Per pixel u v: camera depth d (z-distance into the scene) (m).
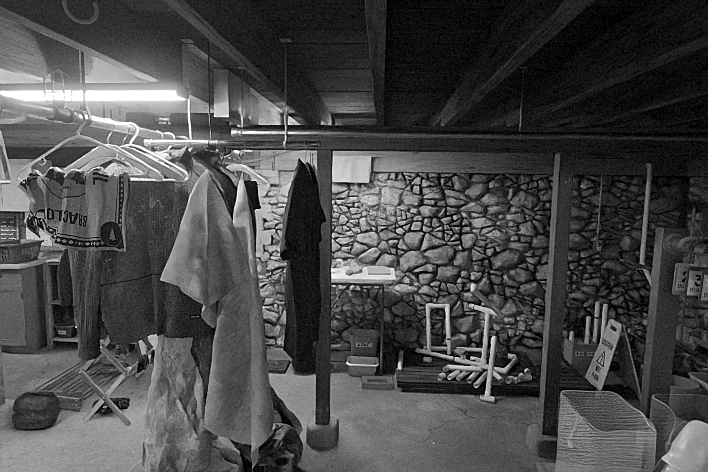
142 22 1.516
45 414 3.107
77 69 1.801
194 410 2.397
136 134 1.746
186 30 1.653
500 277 4.638
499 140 2.746
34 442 2.985
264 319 4.747
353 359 4.262
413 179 4.634
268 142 1.777
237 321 1.816
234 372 1.818
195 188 1.688
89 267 1.775
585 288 4.603
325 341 2.978
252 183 2.998
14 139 2.934
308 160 4.608
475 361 4.248
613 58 1.529
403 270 4.703
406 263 4.669
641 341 4.165
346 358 4.533
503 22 1.402
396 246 4.719
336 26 1.590
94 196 1.429
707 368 4.114
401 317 4.694
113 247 1.476
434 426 3.272
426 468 2.782
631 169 4.422
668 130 2.680
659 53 1.271
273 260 4.793
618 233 4.526
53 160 4.771
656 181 4.470
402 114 3.532
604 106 2.423
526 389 3.744
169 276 1.721
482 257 4.616
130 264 1.806
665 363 1.341
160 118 2.523
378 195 4.673
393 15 1.479
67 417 3.311
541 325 4.580
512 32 1.300
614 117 2.320
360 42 1.767
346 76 2.320
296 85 2.099
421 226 4.681
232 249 1.745
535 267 4.648
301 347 1.692
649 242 4.526
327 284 2.936
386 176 4.590
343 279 3.961
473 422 3.335
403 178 4.593
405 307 4.653
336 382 3.979
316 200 1.839
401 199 4.663
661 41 1.263
